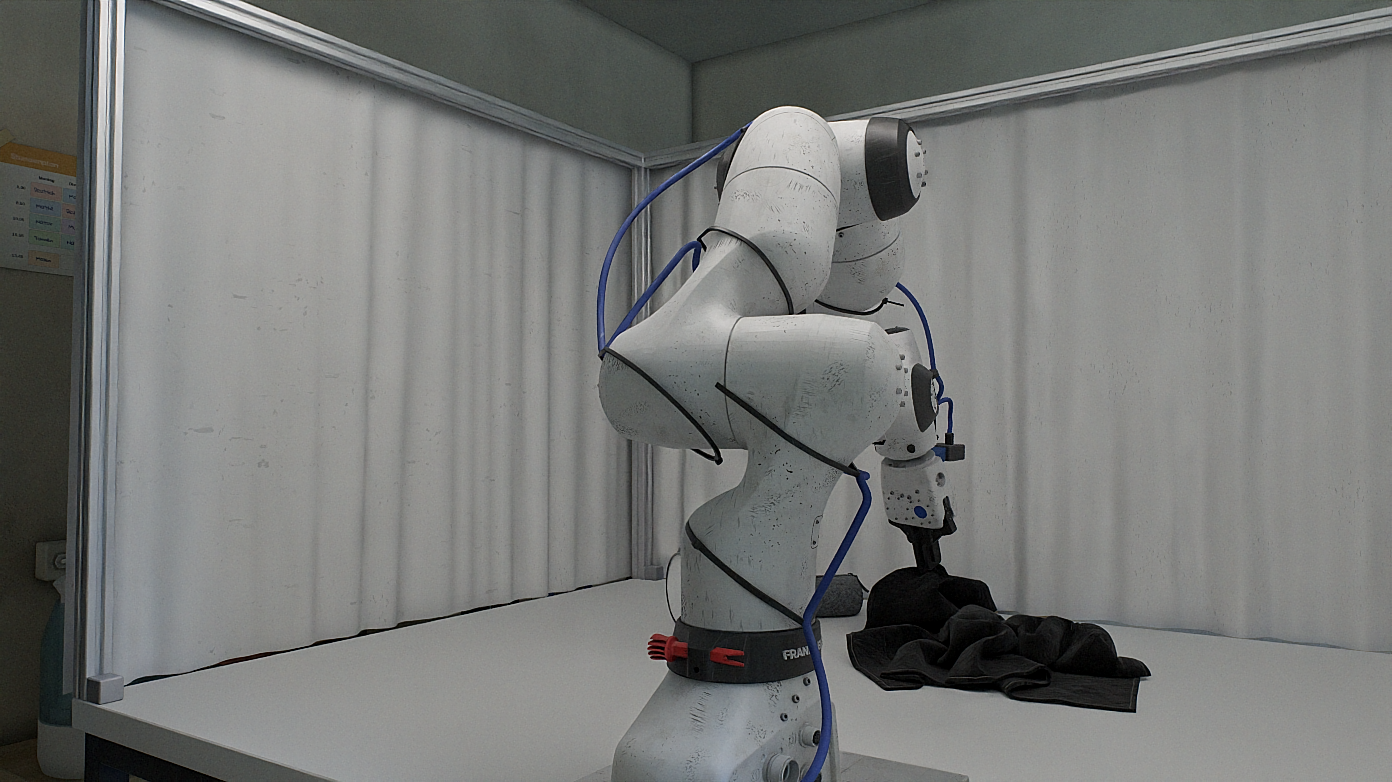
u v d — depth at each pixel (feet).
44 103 5.529
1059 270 5.258
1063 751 3.066
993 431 5.418
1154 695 3.696
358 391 4.849
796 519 2.507
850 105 9.845
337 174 4.830
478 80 8.276
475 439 5.548
